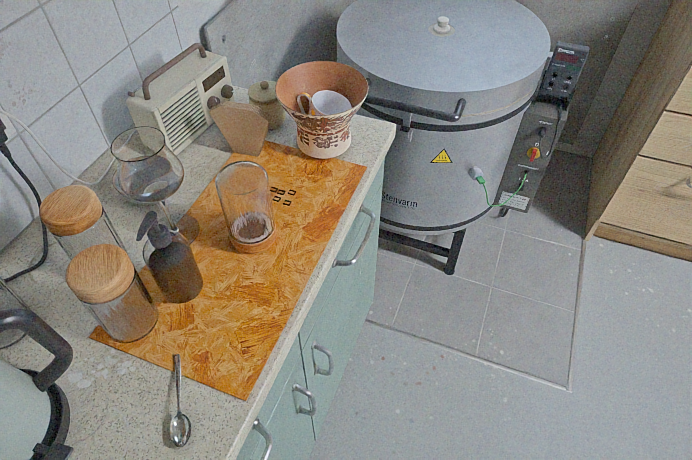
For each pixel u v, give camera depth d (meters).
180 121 1.003
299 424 1.115
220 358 0.742
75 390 0.715
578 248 2.001
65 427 0.670
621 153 1.847
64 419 0.671
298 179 0.984
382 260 1.969
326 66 1.000
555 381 1.647
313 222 0.912
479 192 1.600
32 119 0.861
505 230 2.065
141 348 0.754
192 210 0.933
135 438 0.672
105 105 1.009
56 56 0.871
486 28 1.461
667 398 1.608
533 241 2.025
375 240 1.386
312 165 1.010
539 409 1.588
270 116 0.955
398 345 1.734
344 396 1.620
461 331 1.767
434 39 1.423
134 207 0.943
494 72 1.315
